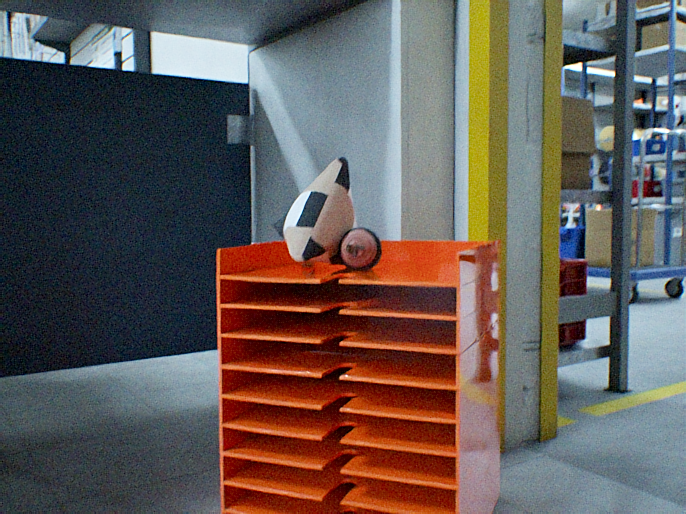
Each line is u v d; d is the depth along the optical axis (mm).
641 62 5549
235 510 975
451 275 927
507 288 1319
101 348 1579
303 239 970
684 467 1254
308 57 1527
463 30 1312
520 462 1284
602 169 7966
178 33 1615
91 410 1636
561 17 1361
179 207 1666
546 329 1384
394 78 1276
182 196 1669
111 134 1567
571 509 1082
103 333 1580
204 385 1863
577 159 1721
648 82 7971
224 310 970
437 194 1326
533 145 1339
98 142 1552
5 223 1454
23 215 1473
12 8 1408
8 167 1452
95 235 1559
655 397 1715
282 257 1131
